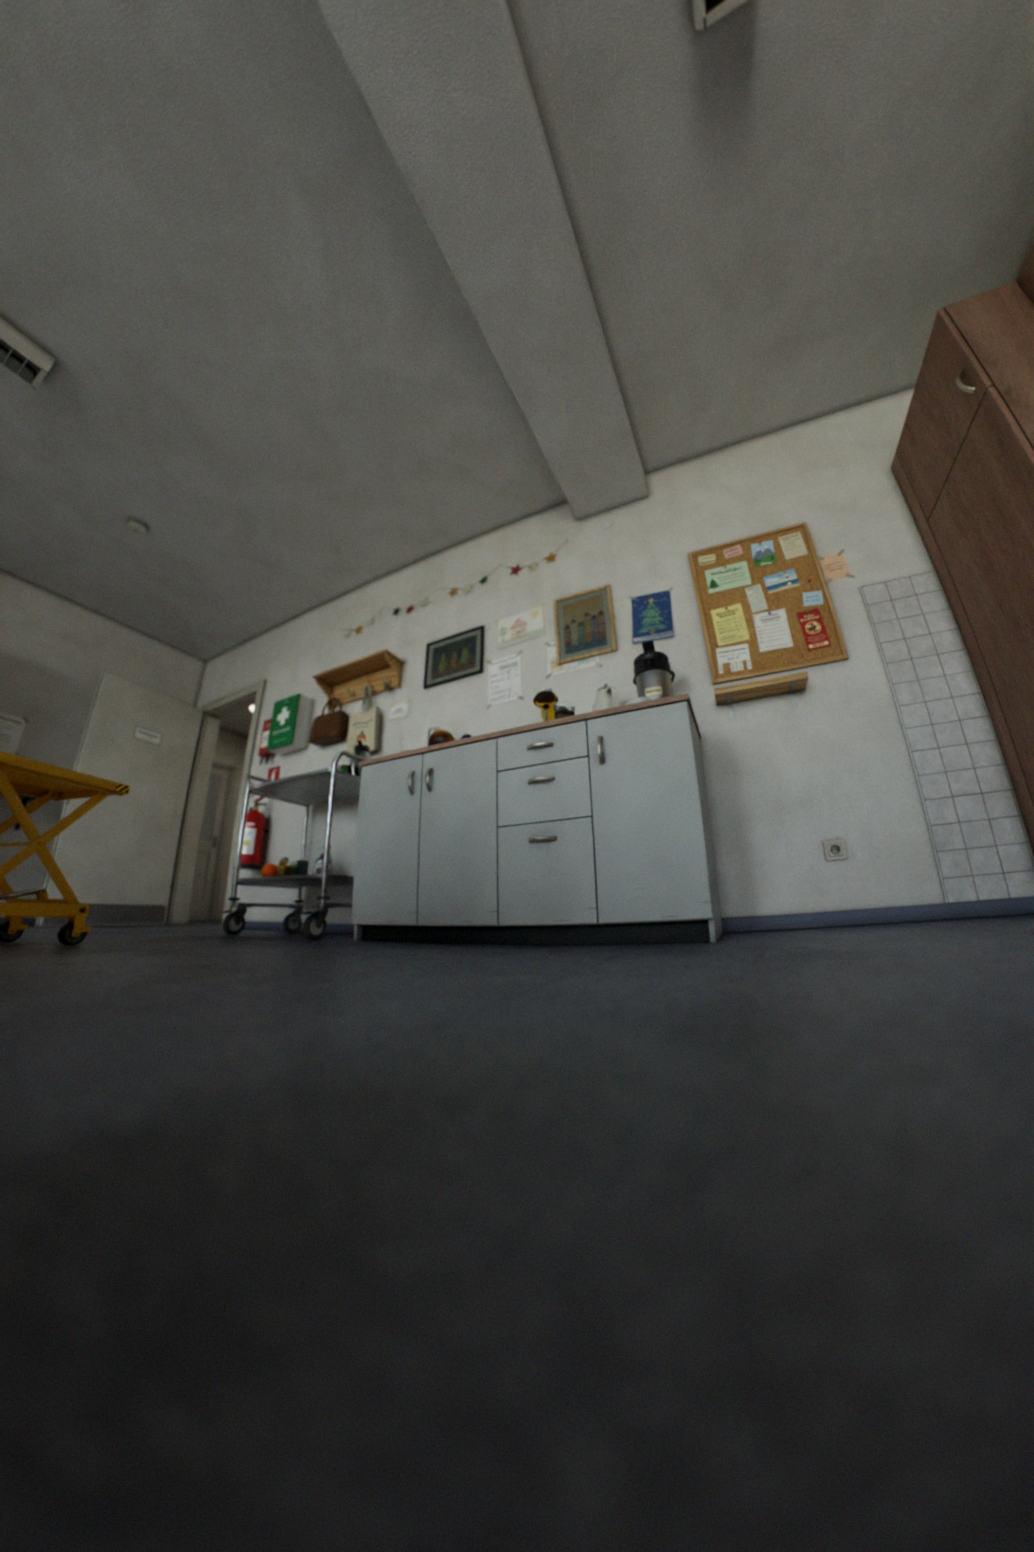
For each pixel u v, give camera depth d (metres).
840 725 1.792
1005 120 1.162
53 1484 0.077
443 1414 0.095
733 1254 0.144
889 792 1.657
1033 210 1.353
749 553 2.135
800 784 1.806
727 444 2.341
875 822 1.654
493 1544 0.071
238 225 1.389
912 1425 0.086
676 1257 0.145
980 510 1.378
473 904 1.769
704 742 2.018
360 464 2.392
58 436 2.031
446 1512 0.076
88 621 3.332
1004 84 1.095
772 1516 0.073
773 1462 0.082
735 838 1.863
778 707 1.917
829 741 1.796
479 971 0.970
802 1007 0.494
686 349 1.876
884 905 1.573
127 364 1.771
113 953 1.193
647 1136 0.235
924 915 1.502
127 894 3.151
